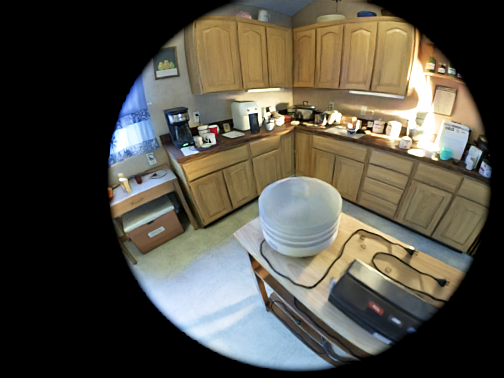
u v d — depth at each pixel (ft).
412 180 5.035
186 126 4.962
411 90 5.335
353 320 1.378
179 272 4.517
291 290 1.721
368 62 5.281
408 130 5.105
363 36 4.993
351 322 1.406
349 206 7.251
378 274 1.567
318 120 7.715
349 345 1.779
